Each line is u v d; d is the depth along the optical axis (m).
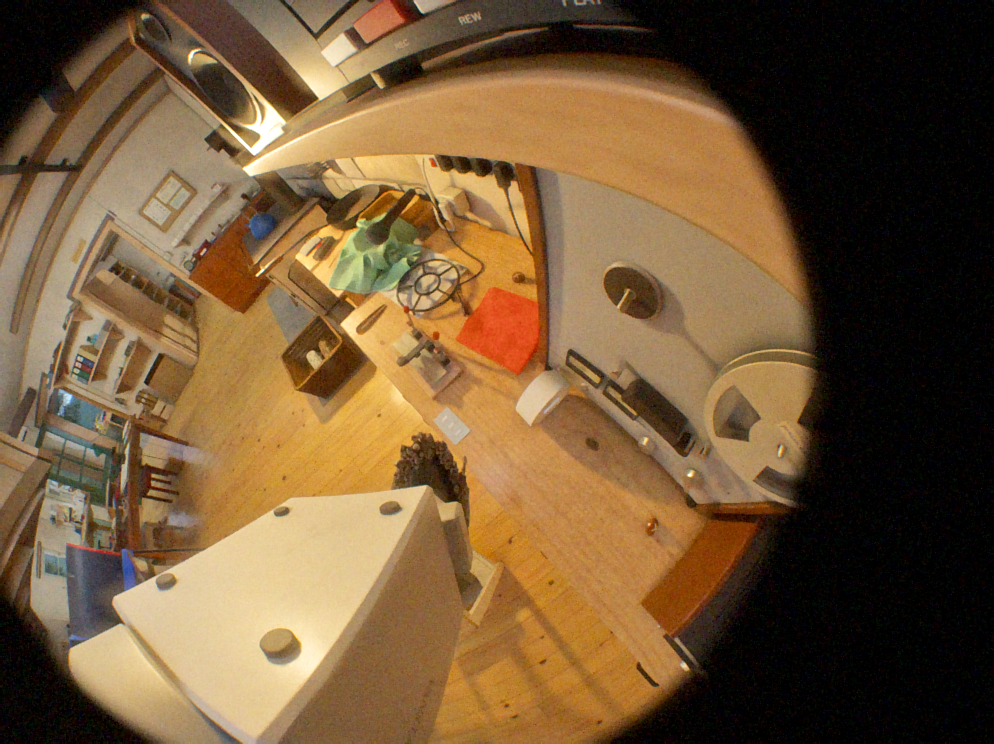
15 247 0.658
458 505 0.094
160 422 3.240
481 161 0.403
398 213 0.551
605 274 0.172
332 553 0.055
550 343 0.373
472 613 0.441
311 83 0.083
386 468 1.349
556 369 0.421
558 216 0.177
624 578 0.226
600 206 0.131
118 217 1.786
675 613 0.104
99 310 2.153
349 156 0.118
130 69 0.544
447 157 0.470
